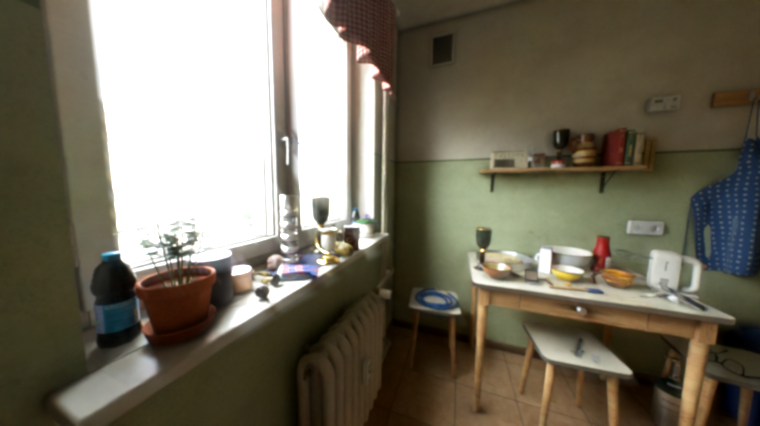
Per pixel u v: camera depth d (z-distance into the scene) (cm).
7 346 28.3
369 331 103.7
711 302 132.0
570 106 147.2
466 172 173.4
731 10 119.5
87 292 43.8
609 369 98.7
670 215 134.9
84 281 43.4
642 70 133.6
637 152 125.2
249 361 62.5
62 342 32.3
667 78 130.2
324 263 85.2
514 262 137.3
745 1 117.6
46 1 38.1
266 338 67.9
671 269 104.1
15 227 28.5
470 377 149.1
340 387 76.3
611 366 100.4
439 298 162.6
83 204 42.8
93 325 46.4
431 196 184.5
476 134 168.5
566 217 153.3
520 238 164.3
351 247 95.9
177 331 42.0
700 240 131.2
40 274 30.4
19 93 28.3
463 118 170.7
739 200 119.7
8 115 27.7
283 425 76.7
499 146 163.8
